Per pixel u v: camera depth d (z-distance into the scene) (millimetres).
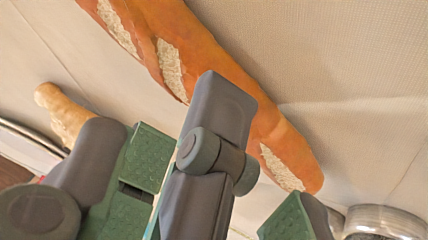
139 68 224
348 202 284
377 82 158
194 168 108
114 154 84
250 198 368
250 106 137
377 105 172
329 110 189
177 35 150
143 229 169
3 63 300
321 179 228
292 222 110
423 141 182
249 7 148
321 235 102
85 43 222
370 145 203
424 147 186
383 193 248
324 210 113
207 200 105
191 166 108
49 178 79
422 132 177
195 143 109
